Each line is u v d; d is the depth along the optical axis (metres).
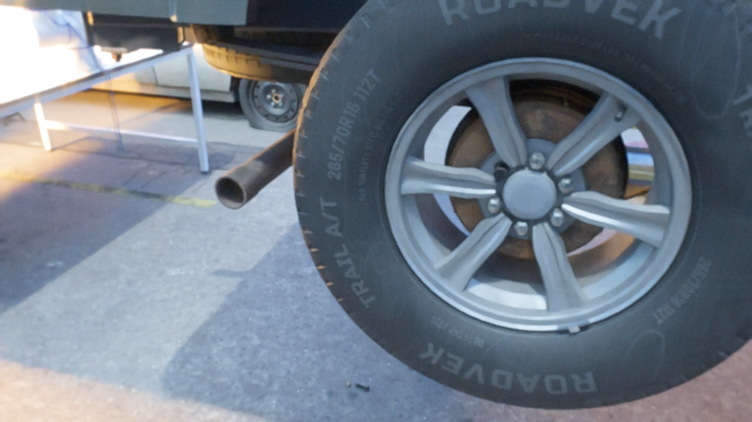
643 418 2.048
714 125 0.759
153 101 5.437
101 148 4.340
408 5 0.800
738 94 0.732
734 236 0.808
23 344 2.366
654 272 0.889
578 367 0.960
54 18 2.667
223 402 2.095
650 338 0.906
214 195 3.635
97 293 2.687
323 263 1.018
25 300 2.634
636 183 3.863
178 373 2.225
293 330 2.462
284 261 2.951
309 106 0.905
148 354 2.319
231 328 2.470
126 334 2.428
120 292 2.696
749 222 0.793
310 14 1.228
